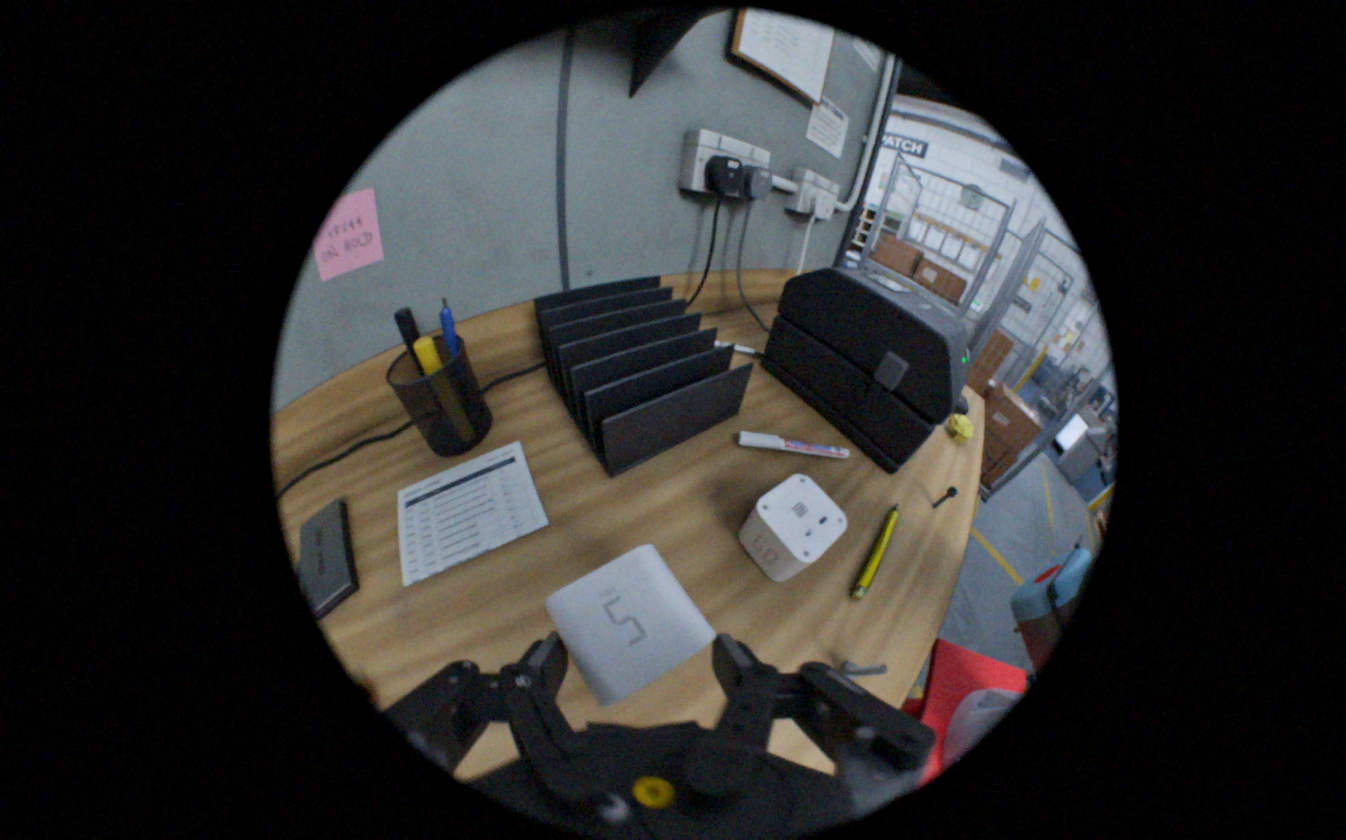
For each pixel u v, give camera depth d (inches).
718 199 12.75
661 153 10.72
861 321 10.72
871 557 8.83
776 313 23.74
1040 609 3.85
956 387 8.72
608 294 12.72
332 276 4.85
